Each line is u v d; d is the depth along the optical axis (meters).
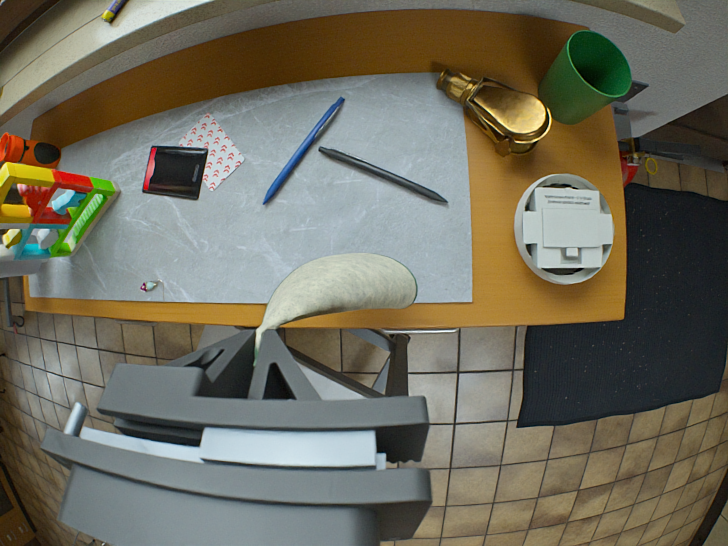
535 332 1.107
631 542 1.073
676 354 1.011
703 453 0.990
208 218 0.376
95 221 0.398
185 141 0.374
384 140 0.343
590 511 1.109
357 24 0.338
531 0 0.279
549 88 0.283
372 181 0.348
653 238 1.006
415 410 0.072
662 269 1.007
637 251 1.023
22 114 0.396
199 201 0.377
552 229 0.286
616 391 1.067
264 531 0.056
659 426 1.041
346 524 0.057
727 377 0.957
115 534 0.051
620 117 0.476
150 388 0.079
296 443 0.070
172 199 0.382
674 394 1.018
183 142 0.374
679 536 1.011
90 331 1.397
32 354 1.515
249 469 0.063
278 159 0.360
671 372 1.018
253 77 0.360
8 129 0.424
